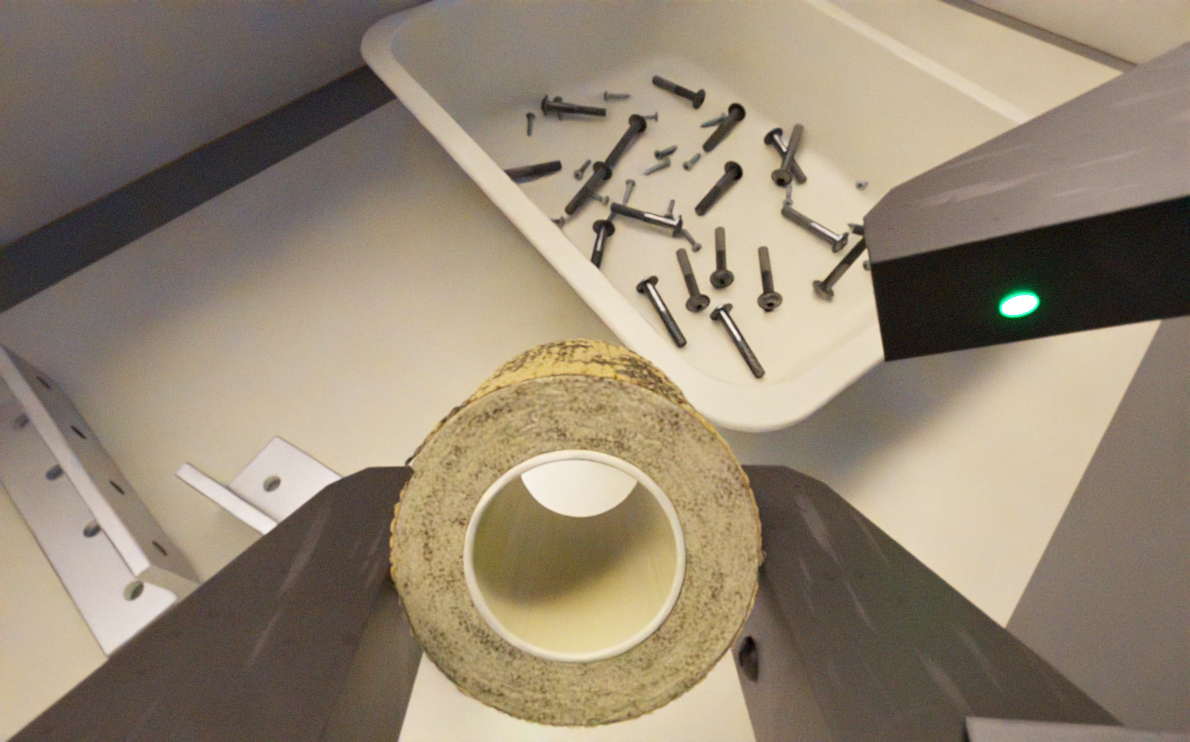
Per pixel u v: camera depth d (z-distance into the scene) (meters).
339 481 0.096
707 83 0.467
